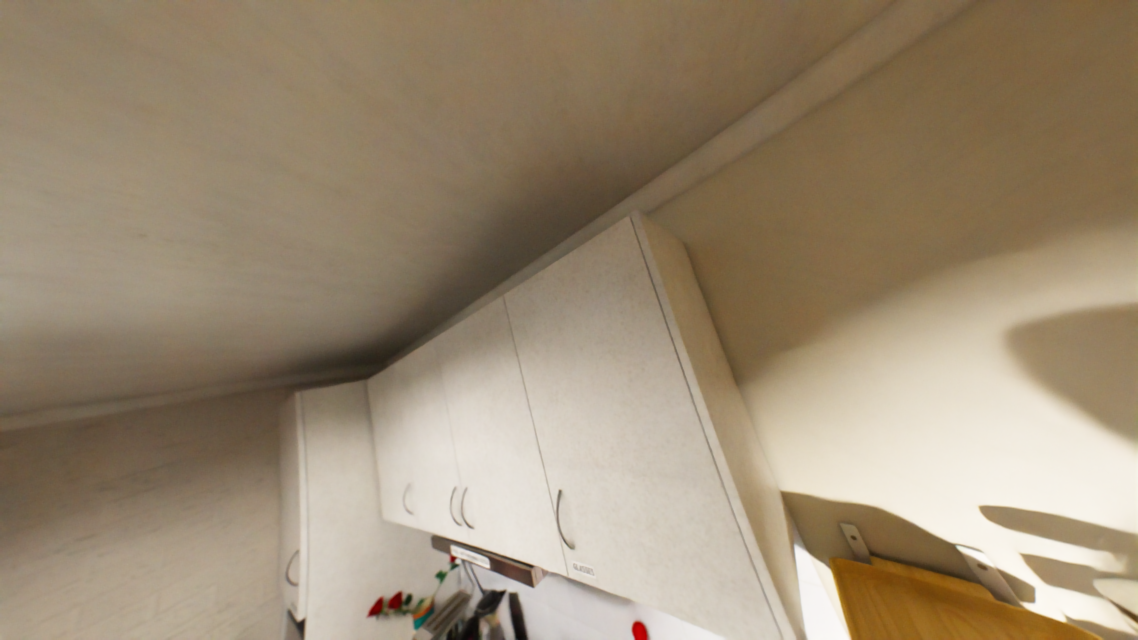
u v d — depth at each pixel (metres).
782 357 0.634
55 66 0.343
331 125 0.419
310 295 0.866
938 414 0.515
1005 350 0.479
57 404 1.275
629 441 0.530
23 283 0.617
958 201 0.498
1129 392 0.441
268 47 0.338
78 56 0.337
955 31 0.509
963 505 0.510
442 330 1.563
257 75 0.358
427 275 0.932
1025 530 0.485
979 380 0.492
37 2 0.308
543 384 0.672
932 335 0.513
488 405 0.820
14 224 0.500
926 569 0.538
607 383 0.557
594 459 0.584
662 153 0.661
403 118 0.430
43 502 1.270
